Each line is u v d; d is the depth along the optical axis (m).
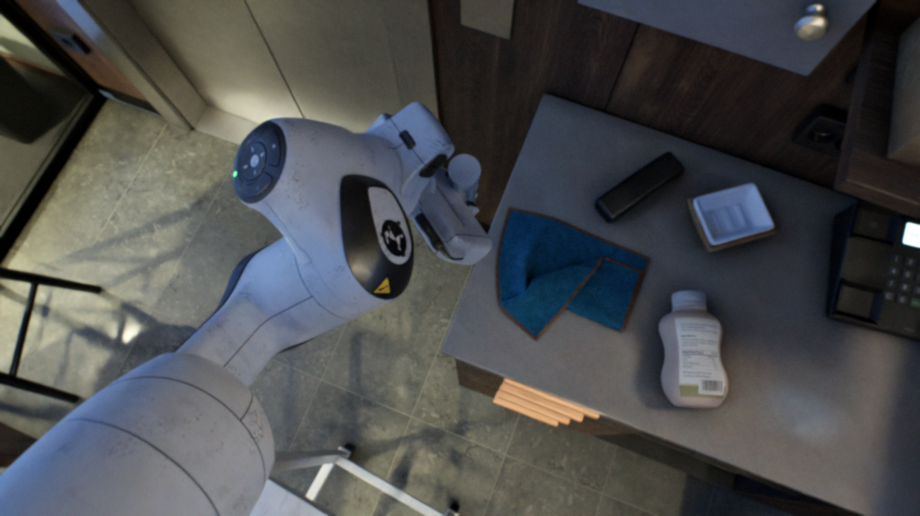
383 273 0.484
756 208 0.996
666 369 0.910
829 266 1.003
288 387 1.821
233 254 1.956
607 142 1.077
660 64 0.929
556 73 1.049
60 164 2.061
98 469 0.260
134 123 2.111
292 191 0.466
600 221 1.029
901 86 0.613
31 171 2.053
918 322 0.946
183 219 1.995
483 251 0.661
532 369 0.950
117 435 0.275
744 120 0.974
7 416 1.793
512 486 1.732
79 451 0.265
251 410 0.330
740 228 1.001
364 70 1.488
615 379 0.945
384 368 1.839
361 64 1.467
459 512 1.710
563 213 1.034
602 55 0.961
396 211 0.516
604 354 0.958
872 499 0.887
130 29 1.658
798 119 0.923
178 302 1.905
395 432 1.780
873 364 0.951
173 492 0.271
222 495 0.293
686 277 0.998
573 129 1.086
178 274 1.935
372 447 1.766
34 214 2.002
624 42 0.915
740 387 0.941
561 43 0.972
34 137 2.084
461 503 1.717
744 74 0.880
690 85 0.947
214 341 0.462
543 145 1.076
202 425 0.298
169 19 1.625
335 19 1.329
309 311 0.504
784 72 0.847
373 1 1.218
